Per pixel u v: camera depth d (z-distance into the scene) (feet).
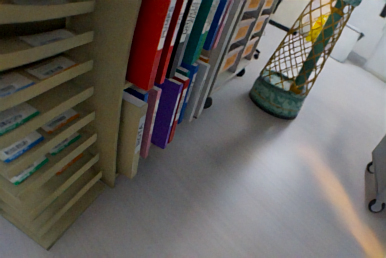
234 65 5.661
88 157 2.651
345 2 4.614
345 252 3.666
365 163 6.072
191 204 3.363
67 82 2.210
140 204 3.049
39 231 1.953
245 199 3.790
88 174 2.790
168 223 3.013
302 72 5.741
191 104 4.102
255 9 4.720
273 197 4.035
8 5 1.159
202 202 3.457
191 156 4.042
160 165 3.657
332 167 5.341
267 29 13.659
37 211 1.887
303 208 4.090
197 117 4.804
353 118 8.075
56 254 2.114
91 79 2.245
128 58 2.067
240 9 3.782
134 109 2.430
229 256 2.984
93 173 2.833
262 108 5.986
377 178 4.707
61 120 2.152
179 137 4.268
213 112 5.215
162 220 3.011
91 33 1.875
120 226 2.713
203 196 3.542
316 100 7.919
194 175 3.770
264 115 5.902
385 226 4.499
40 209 1.923
